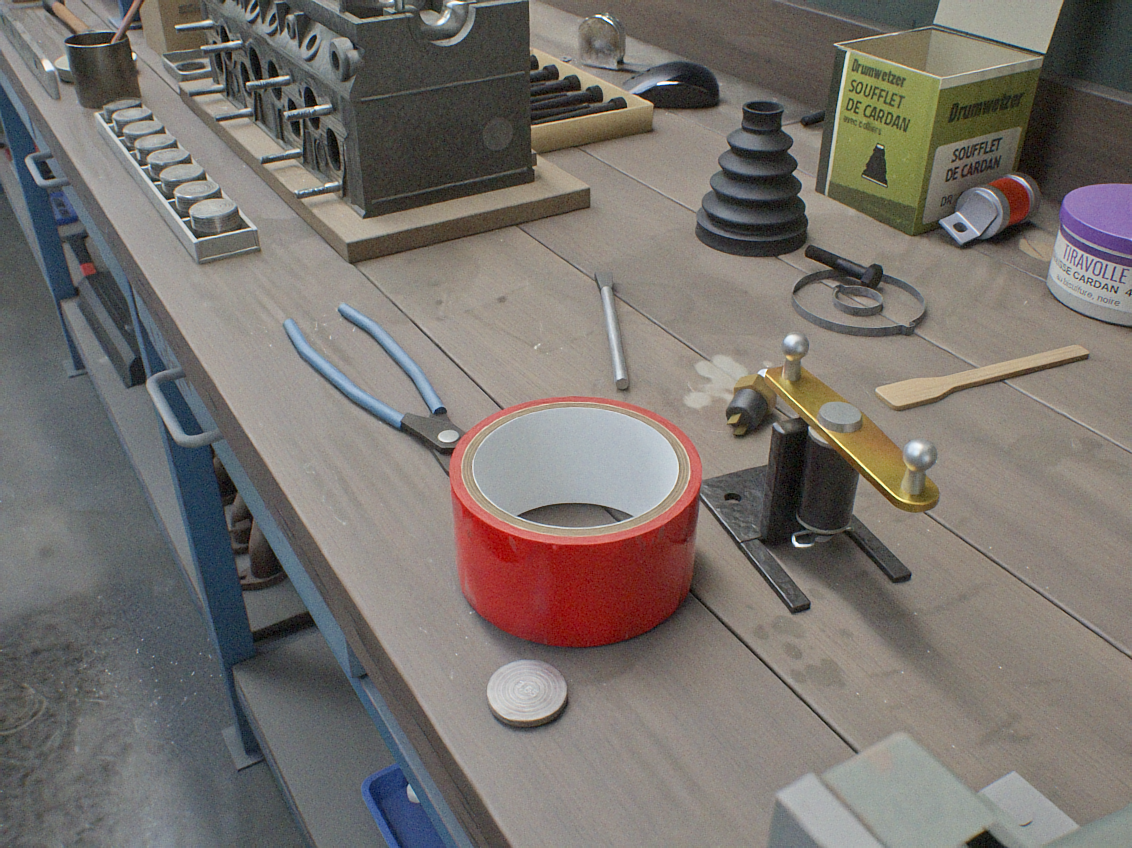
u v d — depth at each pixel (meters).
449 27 0.784
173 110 1.081
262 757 1.488
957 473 0.565
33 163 1.316
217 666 1.637
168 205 0.826
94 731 1.532
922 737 0.420
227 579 1.332
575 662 0.453
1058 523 0.530
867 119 0.822
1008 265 0.780
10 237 2.973
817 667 0.449
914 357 0.667
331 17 0.765
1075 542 0.518
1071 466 0.570
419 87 0.776
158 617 1.726
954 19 0.859
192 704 1.574
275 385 0.640
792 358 0.488
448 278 0.760
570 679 0.446
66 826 1.402
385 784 1.226
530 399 0.627
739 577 0.498
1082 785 0.401
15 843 1.381
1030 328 0.698
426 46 0.763
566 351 0.673
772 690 0.440
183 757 1.495
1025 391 0.634
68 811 1.421
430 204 0.826
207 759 1.492
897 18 0.998
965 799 0.209
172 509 1.673
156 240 0.815
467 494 0.455
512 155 0.844
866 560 0.508
